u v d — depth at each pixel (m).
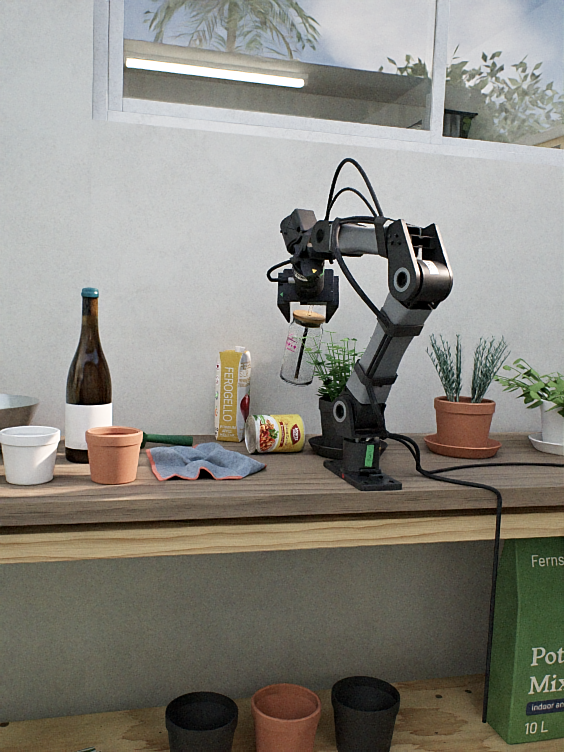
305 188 1.627
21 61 1.452
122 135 1.516
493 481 1.275
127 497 1.079
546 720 1.559
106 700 1.638
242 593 1.693
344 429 1.239
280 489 1.161
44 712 1.605
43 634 1.586
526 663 1.527
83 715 1.595
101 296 1.540
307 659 1.754
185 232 1.570
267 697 1.507
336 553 1.743
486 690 1.256
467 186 1.726
